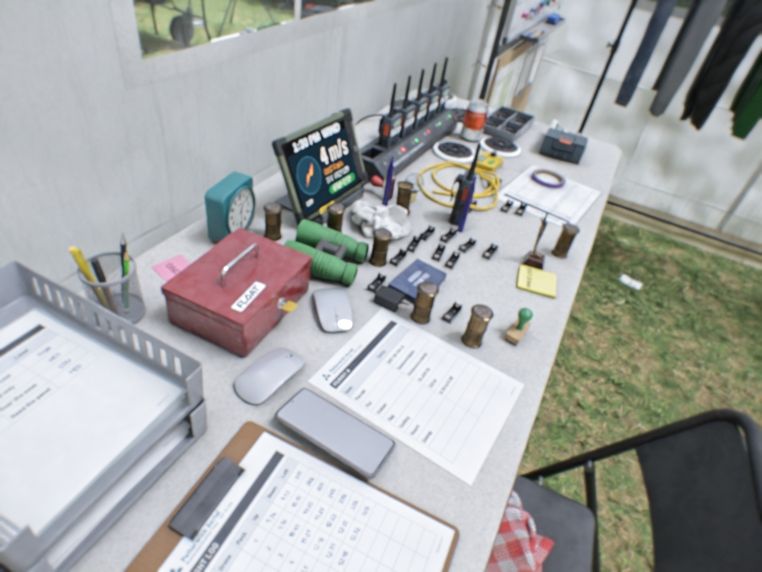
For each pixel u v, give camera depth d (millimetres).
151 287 877
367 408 737
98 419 593
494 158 1417
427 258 1045
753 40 1755
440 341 862
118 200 960
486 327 835
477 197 1269
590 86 2548
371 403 745
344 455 651
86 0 756
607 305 2200
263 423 697
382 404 746
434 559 583
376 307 910
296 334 834
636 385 1853
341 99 1576
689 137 2460
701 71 2115
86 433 577
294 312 873
